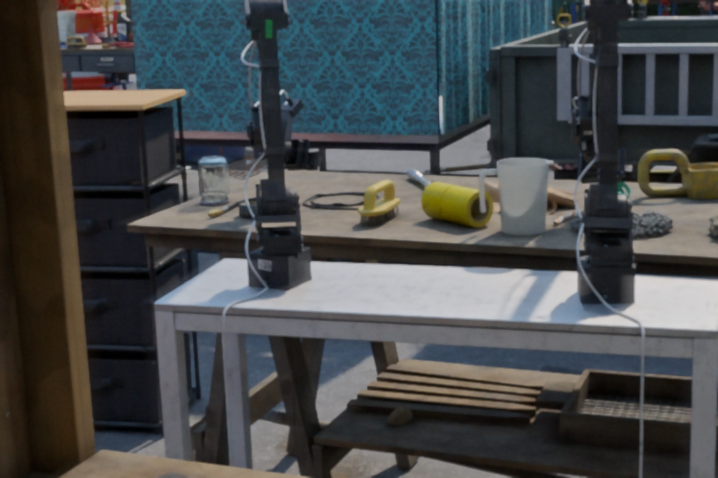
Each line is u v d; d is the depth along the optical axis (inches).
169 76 202.72
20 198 60.27
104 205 144.06
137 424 148.76
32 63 58.31
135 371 148.00
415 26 185.62
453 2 190.97
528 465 107.82
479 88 205.45
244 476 60.14
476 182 128.84
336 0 189.51
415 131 189.50
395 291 94.41
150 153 145.02
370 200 109.52
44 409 62.56
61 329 61.07
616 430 109.83
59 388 61.91
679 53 171.45
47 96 58.51
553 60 181.24
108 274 159.08
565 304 89.37
